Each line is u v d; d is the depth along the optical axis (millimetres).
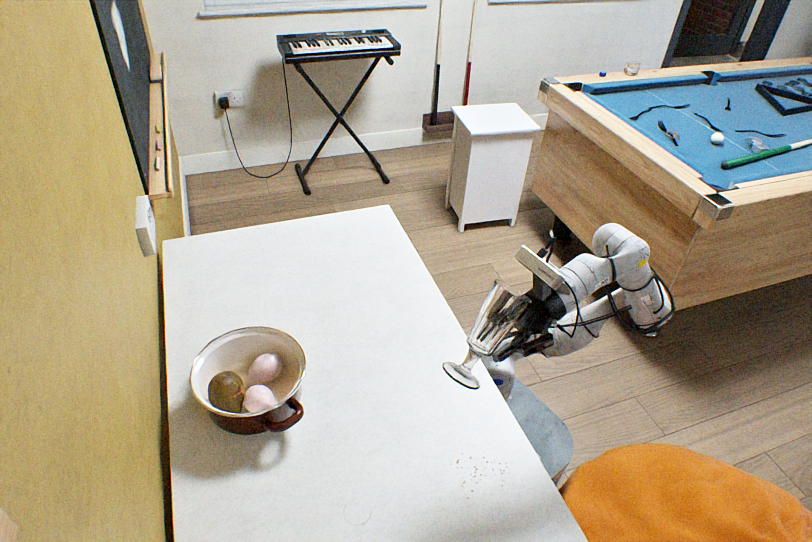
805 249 2248
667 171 1900
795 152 2161
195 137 3136
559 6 3420
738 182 1858
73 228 774
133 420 906
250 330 1193
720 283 2167
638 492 1573
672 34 3853
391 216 1727
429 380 1233
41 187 667
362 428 1128
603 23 3609
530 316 948
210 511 976
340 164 3432
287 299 1412
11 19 664
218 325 1329
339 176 3319
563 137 2492
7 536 384
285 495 1008
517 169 2763
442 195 3213
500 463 1081
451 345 1319
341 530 964
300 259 1539
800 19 4201
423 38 3244
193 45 2828
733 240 2000
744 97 2598
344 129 3438
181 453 1061
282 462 1059
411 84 3405
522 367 2232
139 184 1478
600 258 975
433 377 1241
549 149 2615
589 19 3553
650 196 2046
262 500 998
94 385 730
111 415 783
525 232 2968
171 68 2860
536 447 1610
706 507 1455
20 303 538
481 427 1145
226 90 3028
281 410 1081
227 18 2805
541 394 2131
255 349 1218
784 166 2060
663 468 1606
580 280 958
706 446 1982
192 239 1584
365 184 3263
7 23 647
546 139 2623
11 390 481
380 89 3353
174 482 1014
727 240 1985
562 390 2151
